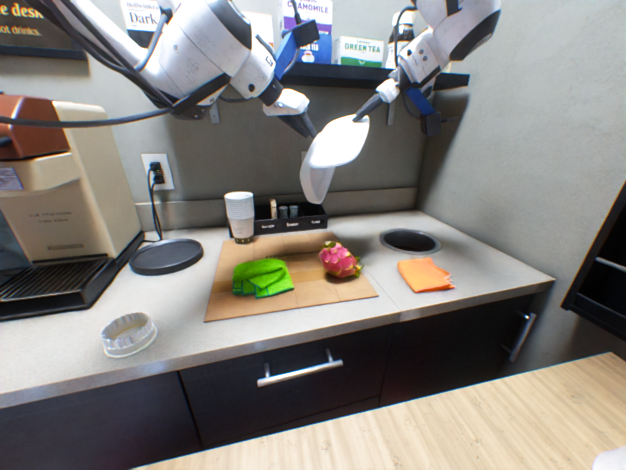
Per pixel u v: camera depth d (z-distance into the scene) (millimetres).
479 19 408
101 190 603
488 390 403
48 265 590
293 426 623
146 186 844
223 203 917
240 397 529
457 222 943
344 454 322
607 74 523
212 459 316
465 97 853
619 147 517
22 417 407
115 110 742
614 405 384
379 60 758
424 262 672
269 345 465
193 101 369
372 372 623
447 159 957
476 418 364
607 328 501
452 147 928
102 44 289
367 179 1060
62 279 539
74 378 383
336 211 1058
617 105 514
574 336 627
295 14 474
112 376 400
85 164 553
